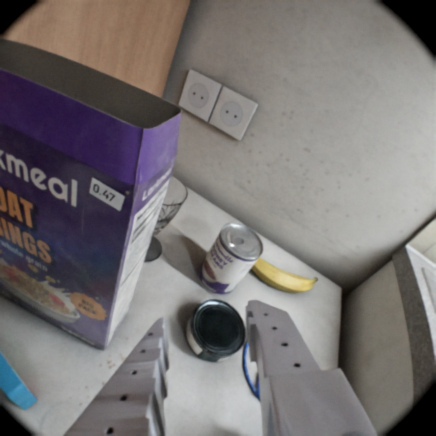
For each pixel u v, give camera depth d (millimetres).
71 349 277
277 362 68
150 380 66
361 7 326
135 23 349
